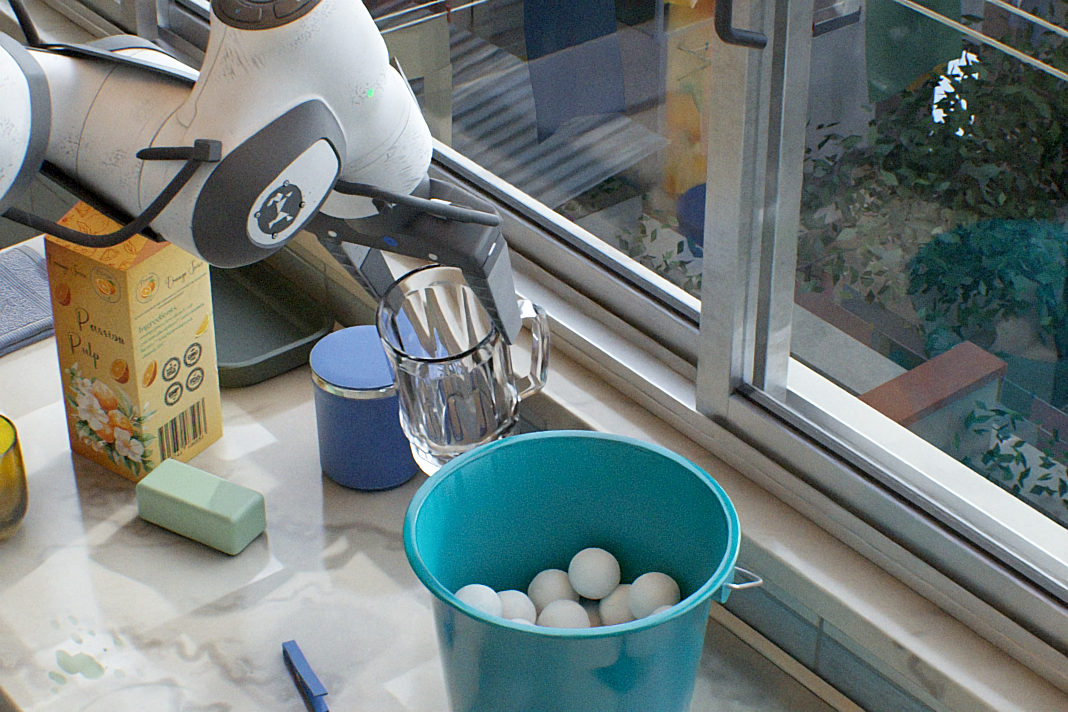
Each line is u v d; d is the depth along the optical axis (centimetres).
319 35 122.3
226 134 121.7
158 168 123.0
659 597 142.3
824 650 149.7
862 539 147.9
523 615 143.5
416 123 133.4
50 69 122.8
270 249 125.3
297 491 169.3
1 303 190.5
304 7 121.5
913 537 144.8
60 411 178.2
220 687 150.2
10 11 223.8
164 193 121.0
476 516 144.1
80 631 155.0
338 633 155.2
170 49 212.4
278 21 121.1
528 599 144.6
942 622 142.3
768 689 150.3
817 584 145.8
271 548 163.3
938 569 143.8
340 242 145.9
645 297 166.9
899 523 145.4
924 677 139.7
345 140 127.8
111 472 171.2
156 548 163.2
